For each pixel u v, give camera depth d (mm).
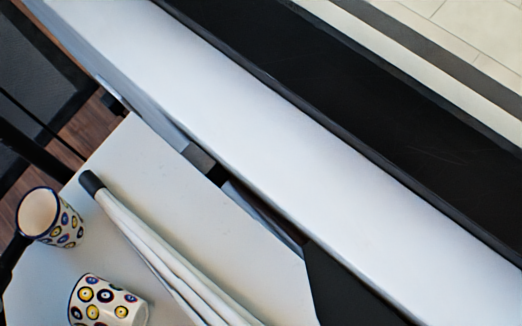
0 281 486
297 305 536
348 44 548
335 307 71
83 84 1576
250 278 551
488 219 470
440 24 1482
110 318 512
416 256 495
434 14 1496
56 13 665
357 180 528
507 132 538
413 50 583
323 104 528
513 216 467
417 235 502
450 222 502
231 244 567
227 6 586
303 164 541
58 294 571
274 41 561
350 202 521
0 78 1634
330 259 79
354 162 535
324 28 559
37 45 1660
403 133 507
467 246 492
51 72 1607
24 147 894
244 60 563
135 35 627
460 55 1441
